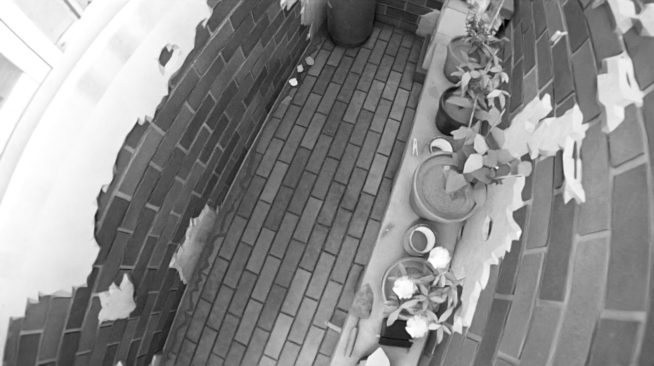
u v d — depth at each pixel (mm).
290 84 1735
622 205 323
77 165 533
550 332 378
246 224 1450
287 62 1639
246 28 1076
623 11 359
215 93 1061
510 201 705
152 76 694
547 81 679
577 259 392
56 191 484
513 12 1035
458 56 1103
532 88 766
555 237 474
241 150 1496
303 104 1693
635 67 334
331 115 1667
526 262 543
